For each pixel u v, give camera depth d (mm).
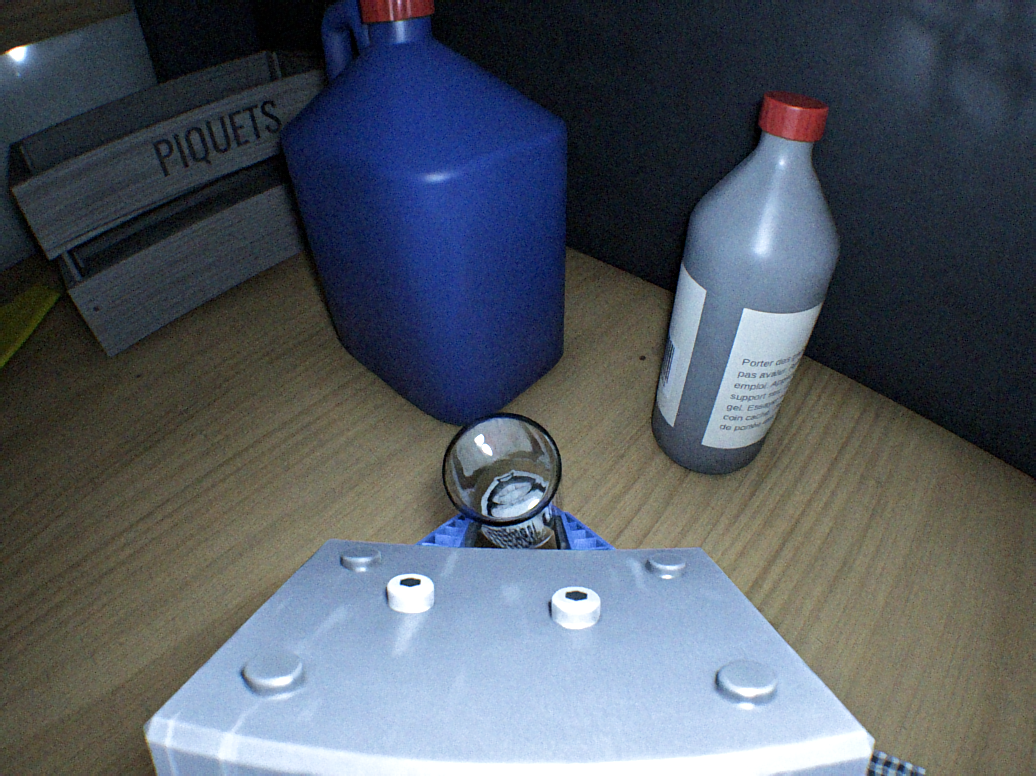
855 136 313
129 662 249
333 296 396
